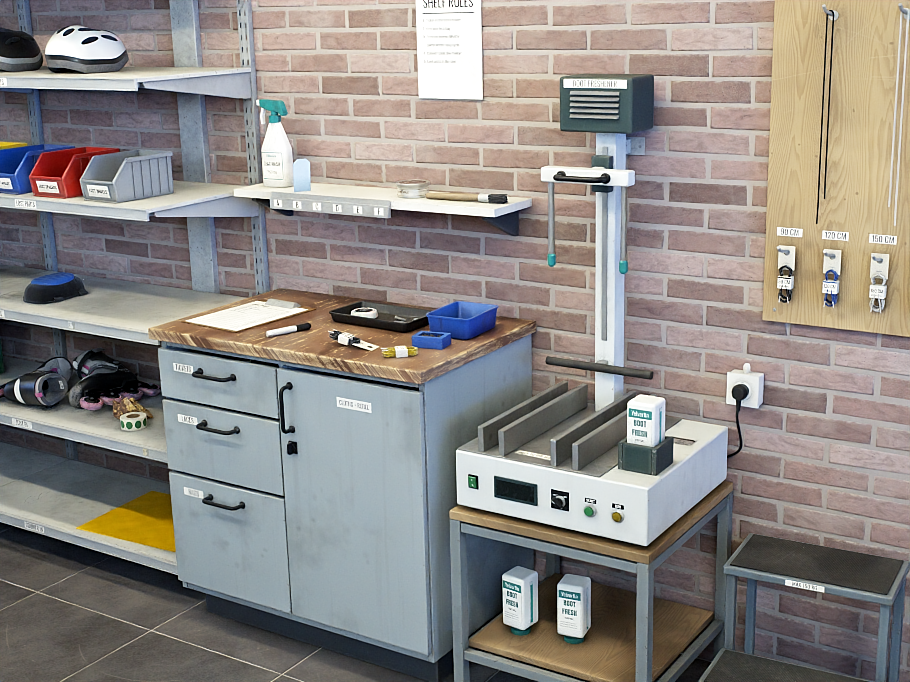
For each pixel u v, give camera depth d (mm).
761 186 3125
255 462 3503
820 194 3026
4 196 3920
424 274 3742
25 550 4354
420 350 3291
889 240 2963
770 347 3207
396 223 3750
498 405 3461
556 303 3519
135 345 4498
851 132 2953
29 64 4051
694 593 3496
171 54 4084
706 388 3330
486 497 3141
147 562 3953
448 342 3325
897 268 2968
